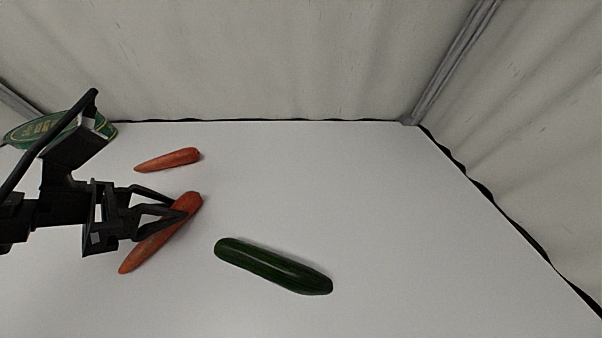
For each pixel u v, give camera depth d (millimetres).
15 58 383
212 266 238
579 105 218
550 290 218
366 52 392
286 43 381
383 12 336
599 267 199
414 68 425
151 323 193
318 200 322
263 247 259
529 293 216
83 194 172
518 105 287
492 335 187
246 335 188
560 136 242
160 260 242
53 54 389
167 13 333
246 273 233
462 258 247
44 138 141
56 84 433
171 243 260
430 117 494
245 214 299
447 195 332
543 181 253
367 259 247
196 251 253
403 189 342
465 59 380
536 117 260
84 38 367
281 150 429
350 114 527
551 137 250
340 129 504
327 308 206
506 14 303
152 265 237
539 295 214
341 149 434
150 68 422
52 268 231
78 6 321
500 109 313
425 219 294
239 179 358
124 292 214
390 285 223
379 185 349
